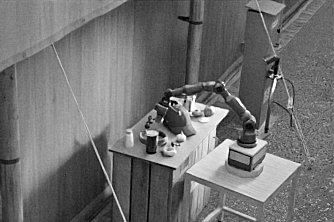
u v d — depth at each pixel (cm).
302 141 570.1
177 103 481.7
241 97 630.2
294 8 953.2
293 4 943.6
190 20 565.4
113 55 483.1
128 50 502.5
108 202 519.0
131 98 526.3
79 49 438.4
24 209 420.4
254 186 426.5
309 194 545.0
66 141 449.8
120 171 444.6
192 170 439.5
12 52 282.4
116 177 447.8
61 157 448.6
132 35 503.1
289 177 440.4
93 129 480.6
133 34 504.3
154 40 542.2
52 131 430.4
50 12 301.7
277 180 434.1
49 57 407.5
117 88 500.2
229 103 423.7
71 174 466.7
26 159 410.1
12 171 360.6
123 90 509.9
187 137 455.5
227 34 708.0
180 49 597.0
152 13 527.3
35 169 422.2
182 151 438.7
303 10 962.6
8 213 370.8
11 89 341.8
